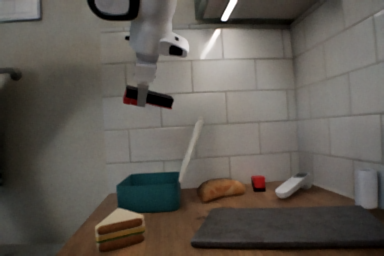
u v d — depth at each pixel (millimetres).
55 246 685
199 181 910
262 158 928
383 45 527
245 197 747
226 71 916
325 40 733
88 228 552
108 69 882
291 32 931
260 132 927
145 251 435
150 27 585
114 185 886
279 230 452
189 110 906
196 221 573
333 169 736
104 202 768
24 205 868
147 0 551
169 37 625
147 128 894
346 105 665
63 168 879
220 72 914
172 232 516
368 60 575
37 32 868
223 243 426
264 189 810
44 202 874
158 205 647
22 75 865
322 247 403
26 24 864
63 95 878
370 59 568
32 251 653
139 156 892
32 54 867
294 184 716
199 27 907
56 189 877
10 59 861
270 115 930
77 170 883
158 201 647
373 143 577
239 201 710
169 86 899
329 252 384
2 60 858
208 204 700
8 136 862
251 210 577
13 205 864
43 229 874
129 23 895
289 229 453
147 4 555
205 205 693
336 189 725
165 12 572
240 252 413
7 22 858
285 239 413
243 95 921
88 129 886
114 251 437
